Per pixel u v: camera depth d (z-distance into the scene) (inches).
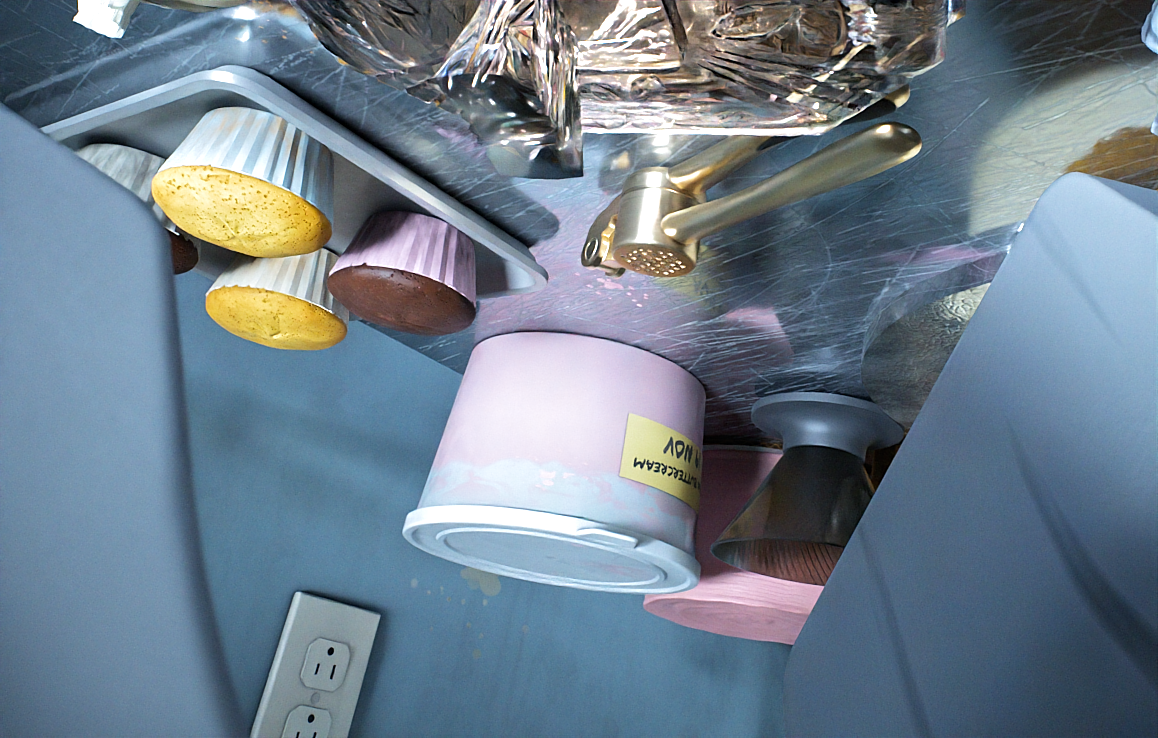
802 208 18.52
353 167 19.44
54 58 17.84
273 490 28.59
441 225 20.48
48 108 19.33
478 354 26.18
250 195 17.29
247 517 27.93
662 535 24.13
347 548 30.22
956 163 16.66
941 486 3.60
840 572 4.19
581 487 23.49
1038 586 3.01
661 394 25.24
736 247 20.15
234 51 16.85
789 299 21.83
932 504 3.63
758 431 29.60
